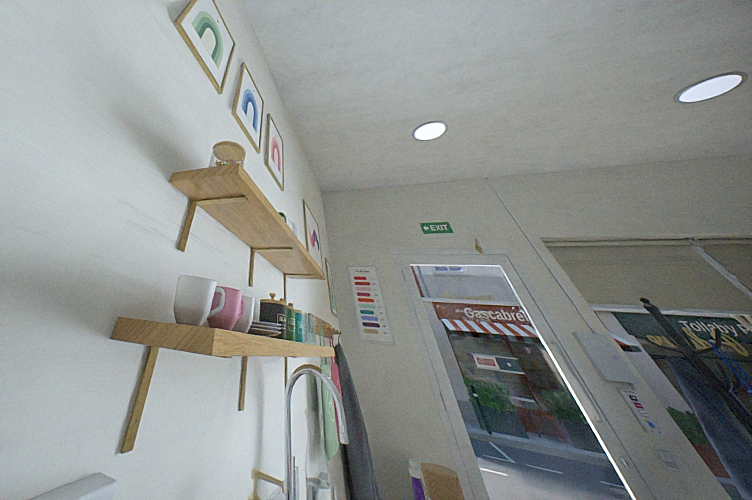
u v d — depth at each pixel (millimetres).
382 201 3088
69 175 378
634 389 1638
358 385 2119
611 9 1445
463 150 2514
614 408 1626
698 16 1430
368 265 2670
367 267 2665
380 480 1770
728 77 1675
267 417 772
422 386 1986
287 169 1796
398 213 2925
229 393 623
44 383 299
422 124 2284
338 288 2644
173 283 528
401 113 2217
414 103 2116
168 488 418
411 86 1988
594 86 1830
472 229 2556
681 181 2222
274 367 894
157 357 452
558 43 1621
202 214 682
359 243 2864
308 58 1886
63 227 355
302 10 1621
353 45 1771
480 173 2782
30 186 329
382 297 2447
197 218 657
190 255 599
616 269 2088
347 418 1562
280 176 1520
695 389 1313
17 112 333
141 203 495
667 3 1396
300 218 1848
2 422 261
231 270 762
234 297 487
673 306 1864
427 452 1775
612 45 1598
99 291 382
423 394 1957
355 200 3226
